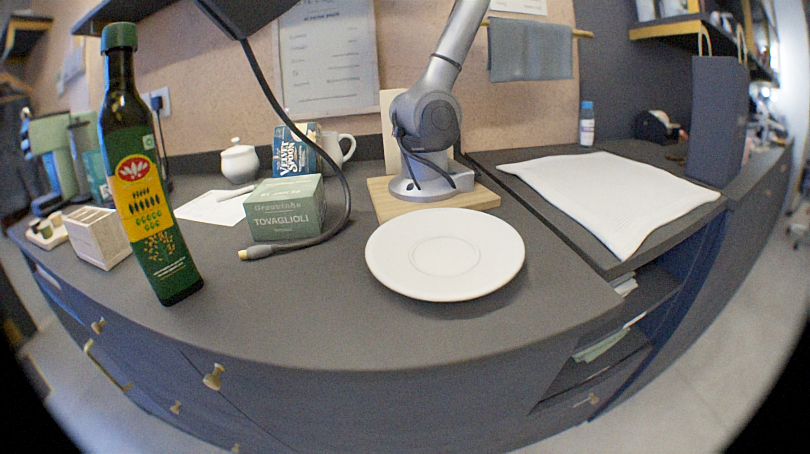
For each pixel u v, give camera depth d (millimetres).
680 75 578
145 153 129
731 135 180
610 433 299
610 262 165
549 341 119
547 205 292
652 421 243
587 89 570
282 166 417
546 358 160
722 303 333
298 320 149
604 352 298
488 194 316
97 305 100
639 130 574
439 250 222
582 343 225
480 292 148
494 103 585
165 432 265
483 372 154
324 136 461
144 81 494
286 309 158
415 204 307
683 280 234
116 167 107
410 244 233
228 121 550
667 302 258
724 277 236
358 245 249
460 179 325
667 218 188
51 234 142
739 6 379
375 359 120
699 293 206
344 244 251
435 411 171
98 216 164
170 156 539
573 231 225
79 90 439
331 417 168
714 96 206
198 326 124
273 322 144
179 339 106
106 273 140
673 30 368
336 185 431
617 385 289
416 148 302
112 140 103
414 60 551
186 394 171
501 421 203
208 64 510
